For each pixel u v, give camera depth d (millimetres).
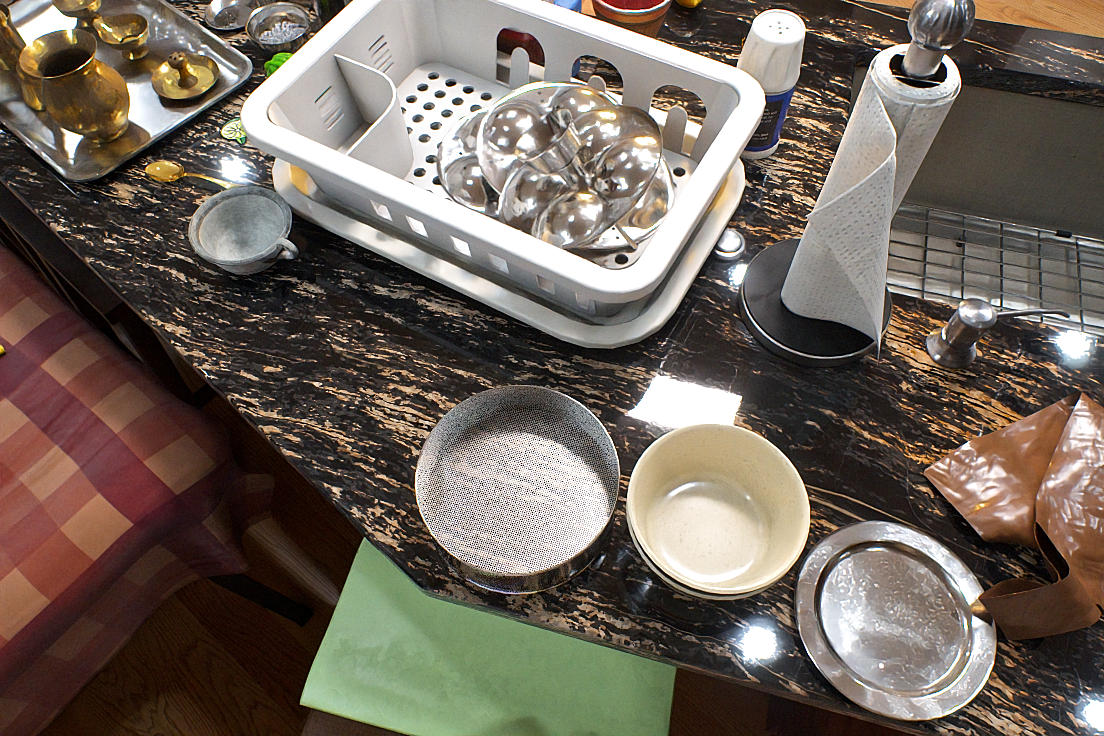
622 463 763
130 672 1550
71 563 881
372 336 840
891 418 782
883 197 595
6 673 859
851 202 587
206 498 961
